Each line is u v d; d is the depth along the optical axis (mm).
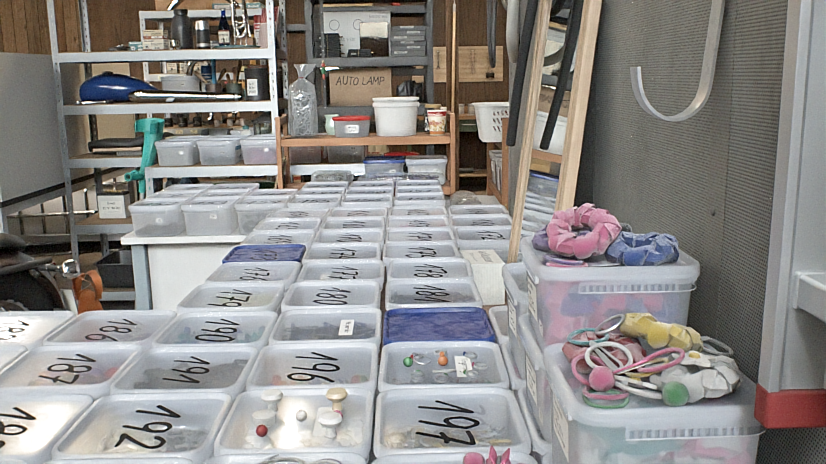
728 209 908
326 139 3496
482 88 9112
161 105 4220
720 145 925
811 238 628
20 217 5839
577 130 1466
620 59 1355
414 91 4526
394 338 1364
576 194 1734
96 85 4354
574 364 794
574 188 1488
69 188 4305
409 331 1400
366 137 3509
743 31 856
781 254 627
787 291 634
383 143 3506
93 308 3638
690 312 1038
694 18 1001
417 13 6086
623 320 835
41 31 8940
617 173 1390
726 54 901
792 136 608
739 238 878
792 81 604
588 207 967
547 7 1923
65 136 4248
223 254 3037
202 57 4171
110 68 5076
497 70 9053
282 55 4438
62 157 4270
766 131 806
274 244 2113
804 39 593
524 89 2467
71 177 4465
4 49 8977
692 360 757
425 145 6296
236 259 1980
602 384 750
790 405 652
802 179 618
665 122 1125
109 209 4515
